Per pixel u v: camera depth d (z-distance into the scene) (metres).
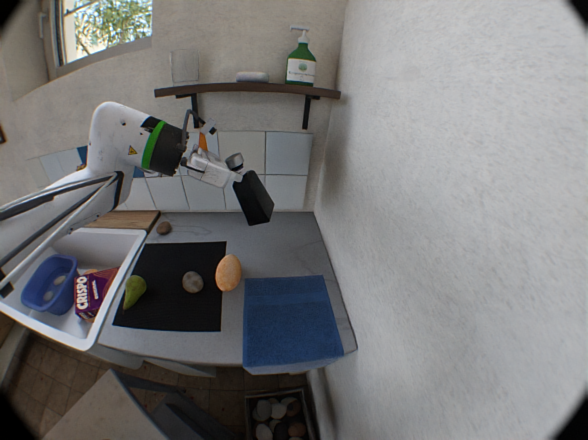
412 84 0.201
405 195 0.244
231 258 0.456
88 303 0.380
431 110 0.179
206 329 0.349
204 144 0.342
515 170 0.093
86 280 0.427
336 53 0.422
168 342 0.306
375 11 0.233
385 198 0.293
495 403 0.066
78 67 0.369
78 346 0.215
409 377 0.187
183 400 0.567
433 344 0.165
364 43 0.297
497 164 0.110
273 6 0.324
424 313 0.191
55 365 0.444
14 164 0.326
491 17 0.068
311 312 0.414
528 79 0.063
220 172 0.302
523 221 0.088
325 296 0.451
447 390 0.122
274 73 0.443
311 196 0.720
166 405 0.476
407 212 0.240
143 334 0.302
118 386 0.279
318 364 0.379
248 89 0.350
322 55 0.424
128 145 0.238
